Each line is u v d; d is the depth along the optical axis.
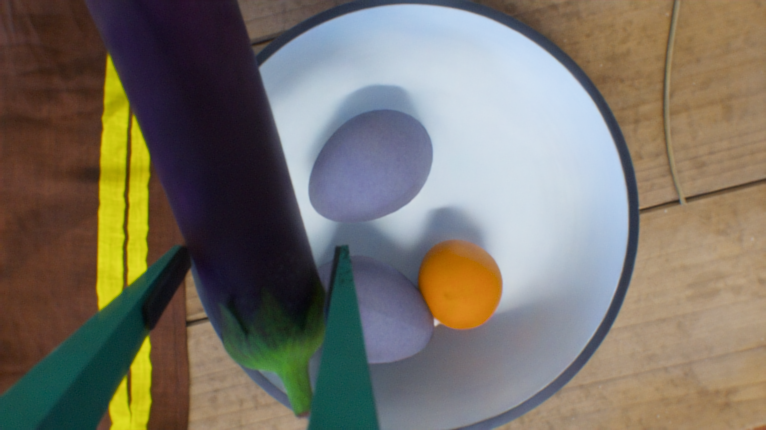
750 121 0.355
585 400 0.355
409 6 0.289
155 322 0.149
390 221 0.354
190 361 0.363
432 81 0.346
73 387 0.115
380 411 0.309
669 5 0.358
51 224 0.366
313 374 0.321
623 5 0.358
